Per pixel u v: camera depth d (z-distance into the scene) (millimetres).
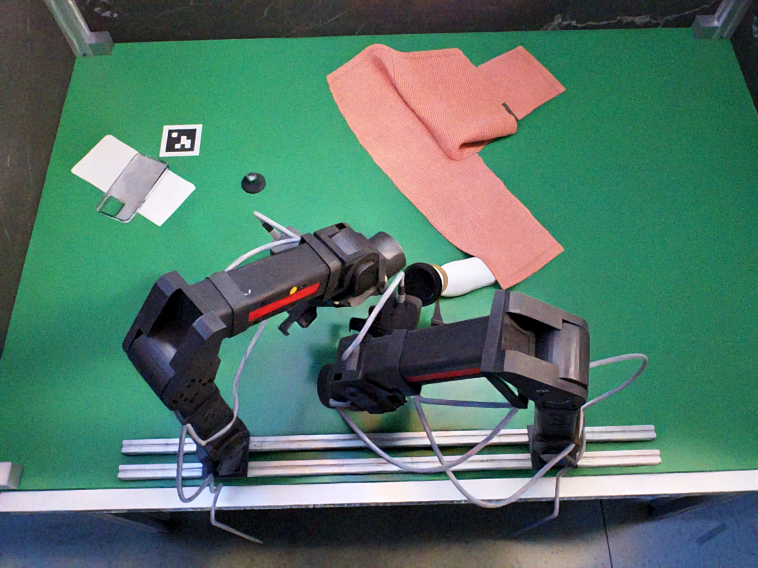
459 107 1293
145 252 1173
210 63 1377
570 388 622
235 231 1191
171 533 1752
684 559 1707
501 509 1770
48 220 1206
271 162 1259
